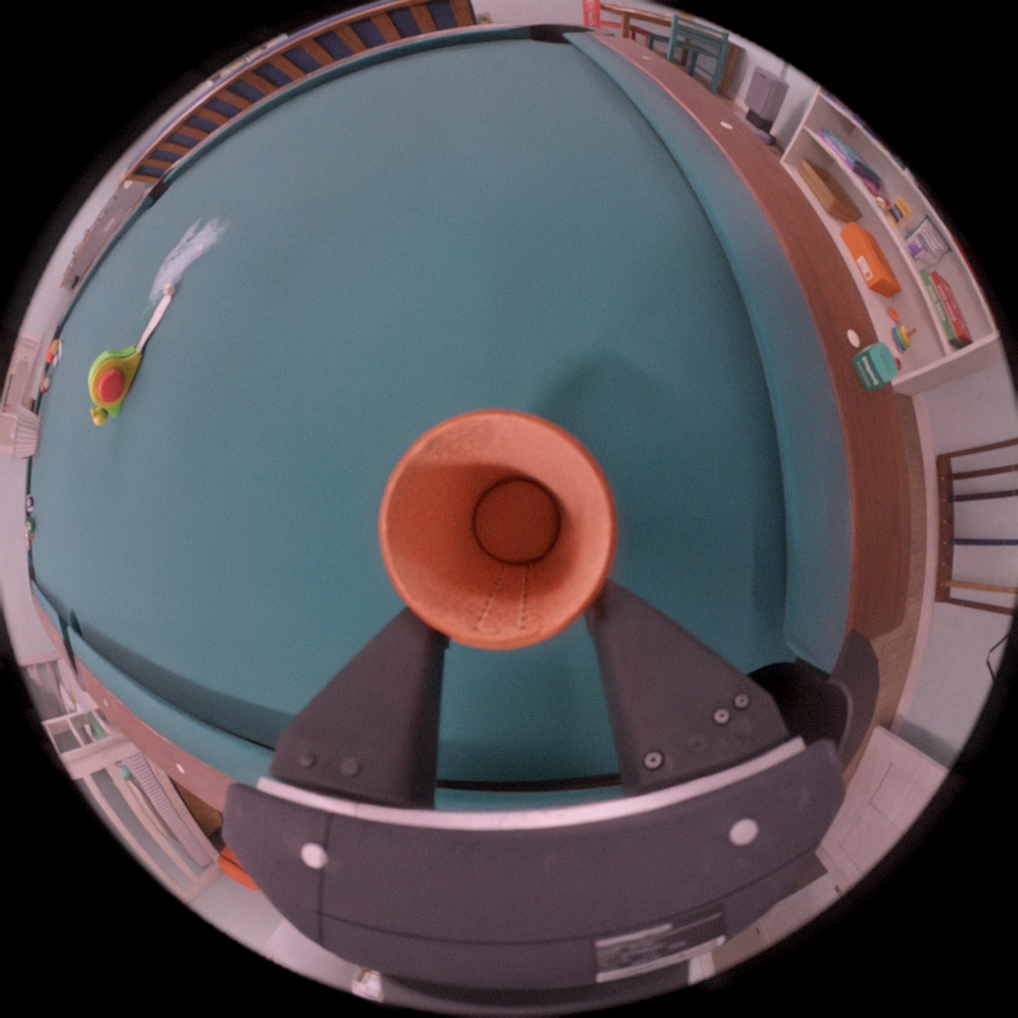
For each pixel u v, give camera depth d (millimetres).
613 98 202
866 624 132
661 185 194
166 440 226
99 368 183
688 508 186
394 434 203
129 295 265
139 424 235
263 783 60
